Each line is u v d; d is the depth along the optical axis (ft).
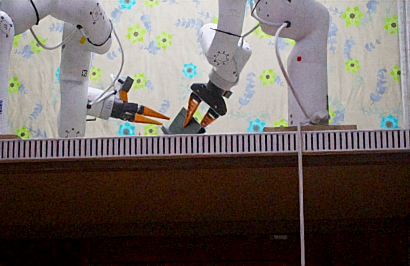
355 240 12.838
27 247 13.064
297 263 11.347
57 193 9.123
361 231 10.662
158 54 11.427
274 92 11.226
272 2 7.570
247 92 11.251
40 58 11.530
